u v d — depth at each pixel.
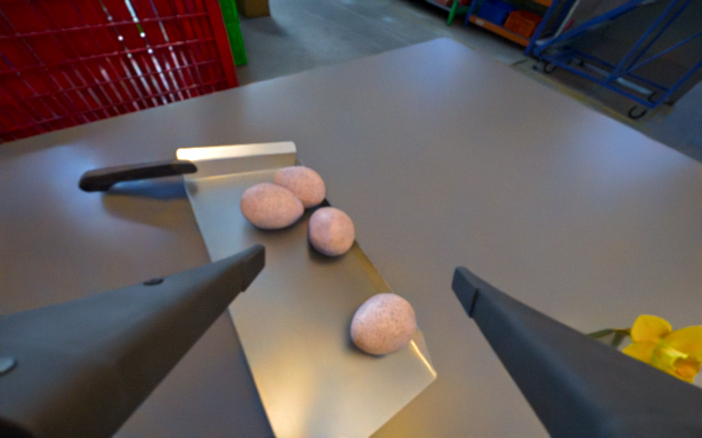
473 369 0.294
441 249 0.384
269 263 0.318
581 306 0.353
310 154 0.477
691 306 0.369
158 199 0.387
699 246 0.438
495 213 0.437
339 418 0.236
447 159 0.507
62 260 0.321
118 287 0.309
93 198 0.377
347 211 0.409
